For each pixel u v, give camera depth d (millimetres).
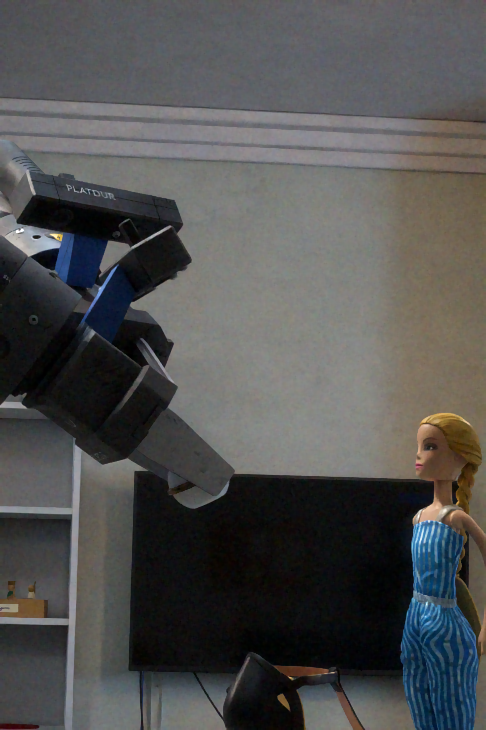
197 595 5304
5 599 5122
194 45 4945
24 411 5231
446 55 4982
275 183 5621
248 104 5493
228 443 5501
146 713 5371
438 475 1173
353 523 5379
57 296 1145
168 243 1136
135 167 5582
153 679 5384
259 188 5614
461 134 5605
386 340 5593
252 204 5605
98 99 5476
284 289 5581
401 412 5569
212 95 5408
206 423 5502
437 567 1157
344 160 5631
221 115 5523
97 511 5433
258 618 5313
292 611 5326
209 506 5341
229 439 5503
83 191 1320
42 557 5376
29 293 1134
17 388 1153
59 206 1304
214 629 5296
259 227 5598
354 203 5639
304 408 5539
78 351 1136
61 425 1198
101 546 5421
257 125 5550
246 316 5557
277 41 4895
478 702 5477
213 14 4690
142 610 5281
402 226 5646
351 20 4712
